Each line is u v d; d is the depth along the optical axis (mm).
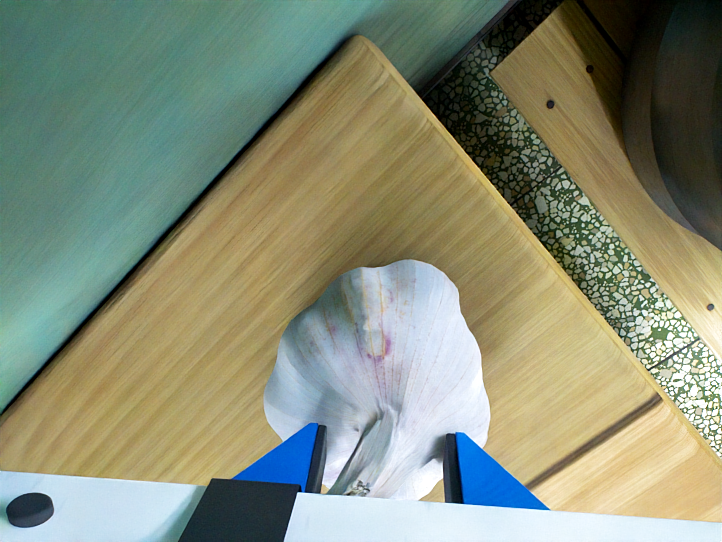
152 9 75
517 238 184
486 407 175
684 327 981
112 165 109
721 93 497
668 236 827
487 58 888
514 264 186
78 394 220
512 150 925
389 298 161
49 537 96
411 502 104
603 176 812
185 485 107
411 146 179
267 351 206
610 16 751
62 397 222
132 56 81
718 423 1027
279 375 171
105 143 98
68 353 216
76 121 83
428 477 171
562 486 209
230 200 190
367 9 170
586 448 204
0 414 237
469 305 192
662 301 972
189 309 204
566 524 100
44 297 146
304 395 164
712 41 523
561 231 955
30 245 109
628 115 753
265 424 215
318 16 136
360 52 172
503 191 946
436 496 216
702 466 201
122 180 120
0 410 229
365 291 160
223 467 223
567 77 779
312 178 185
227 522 95
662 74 634
